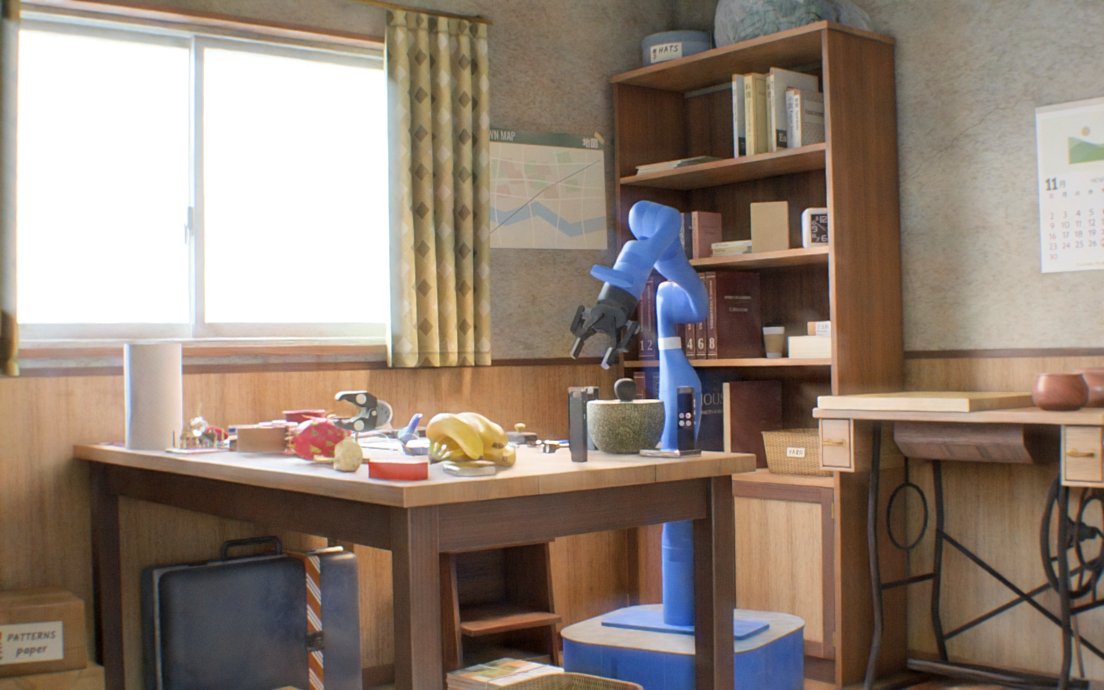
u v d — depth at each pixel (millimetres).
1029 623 3352
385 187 3618
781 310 4006
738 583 3765
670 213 2589
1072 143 3243
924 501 3431
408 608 1945
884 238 3615
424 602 1955
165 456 2604
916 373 3633
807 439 3620
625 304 2547
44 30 3158
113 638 3022
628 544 4125
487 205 3787
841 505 3472
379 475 2020
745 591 3744
